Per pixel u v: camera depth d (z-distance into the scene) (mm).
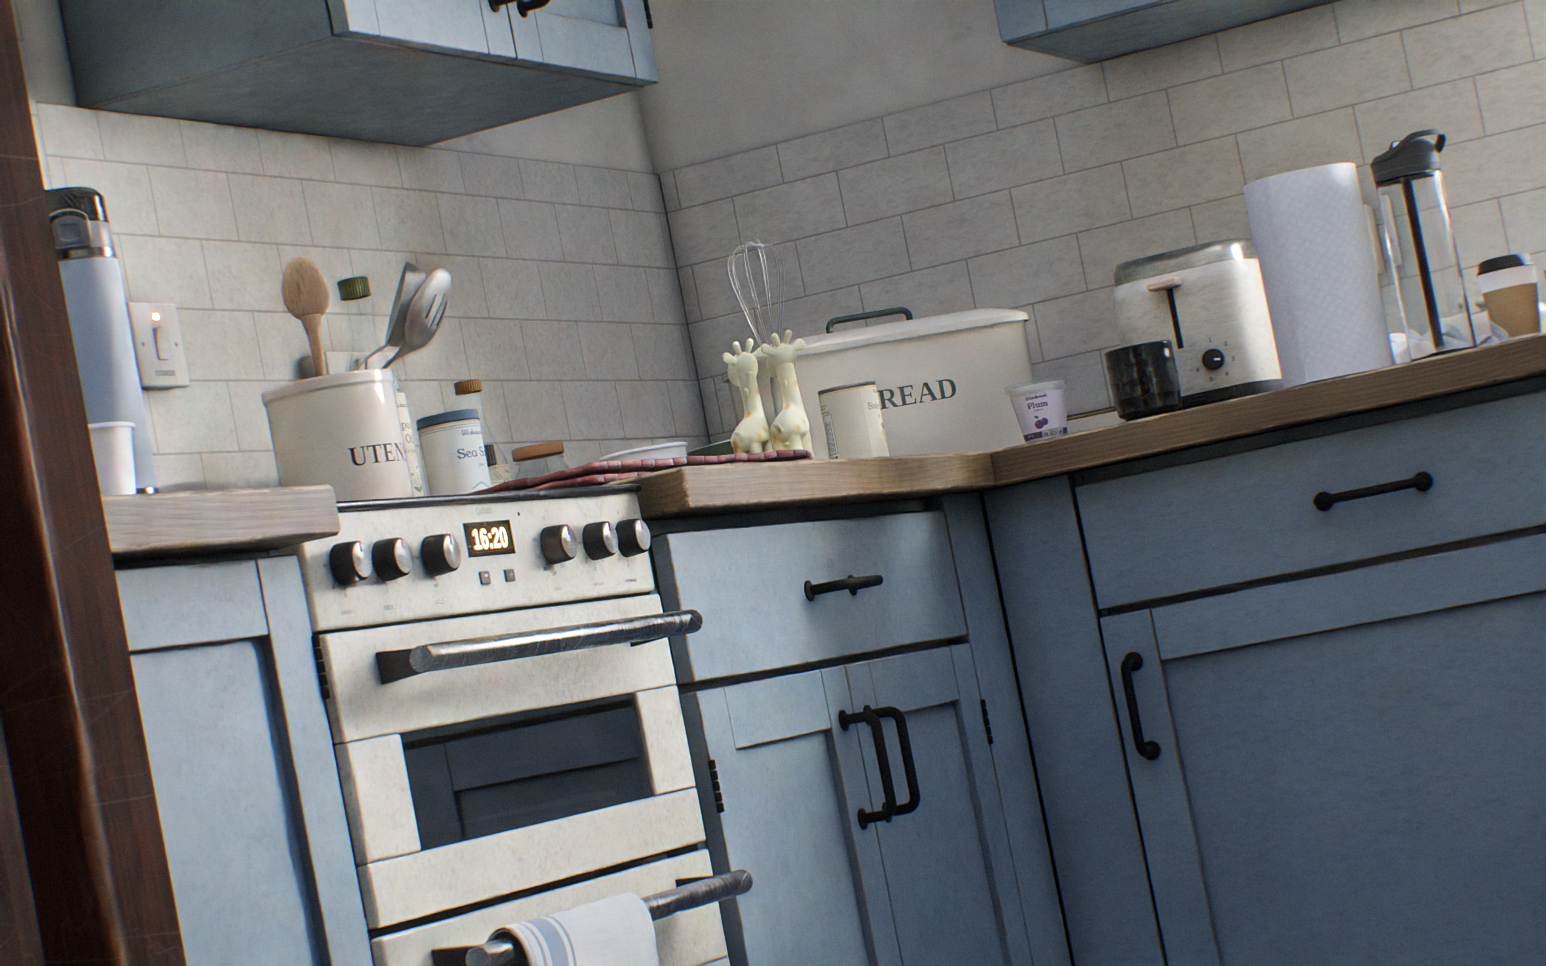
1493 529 4013
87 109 3817
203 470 3881
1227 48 4723
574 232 4783
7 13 799
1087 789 4206
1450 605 4035
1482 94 4595
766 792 3594
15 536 783
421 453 4307
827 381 4375
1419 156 4070
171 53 3768
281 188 4138
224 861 2725
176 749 2698
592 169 4868
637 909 3146
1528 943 4019
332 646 2914
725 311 5013
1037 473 4182
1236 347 4236
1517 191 4580
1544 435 3988
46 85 3773
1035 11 4490
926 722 3994
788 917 3583
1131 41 4679
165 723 2692
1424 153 4073
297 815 2821
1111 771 4194
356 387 3720
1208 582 4143
